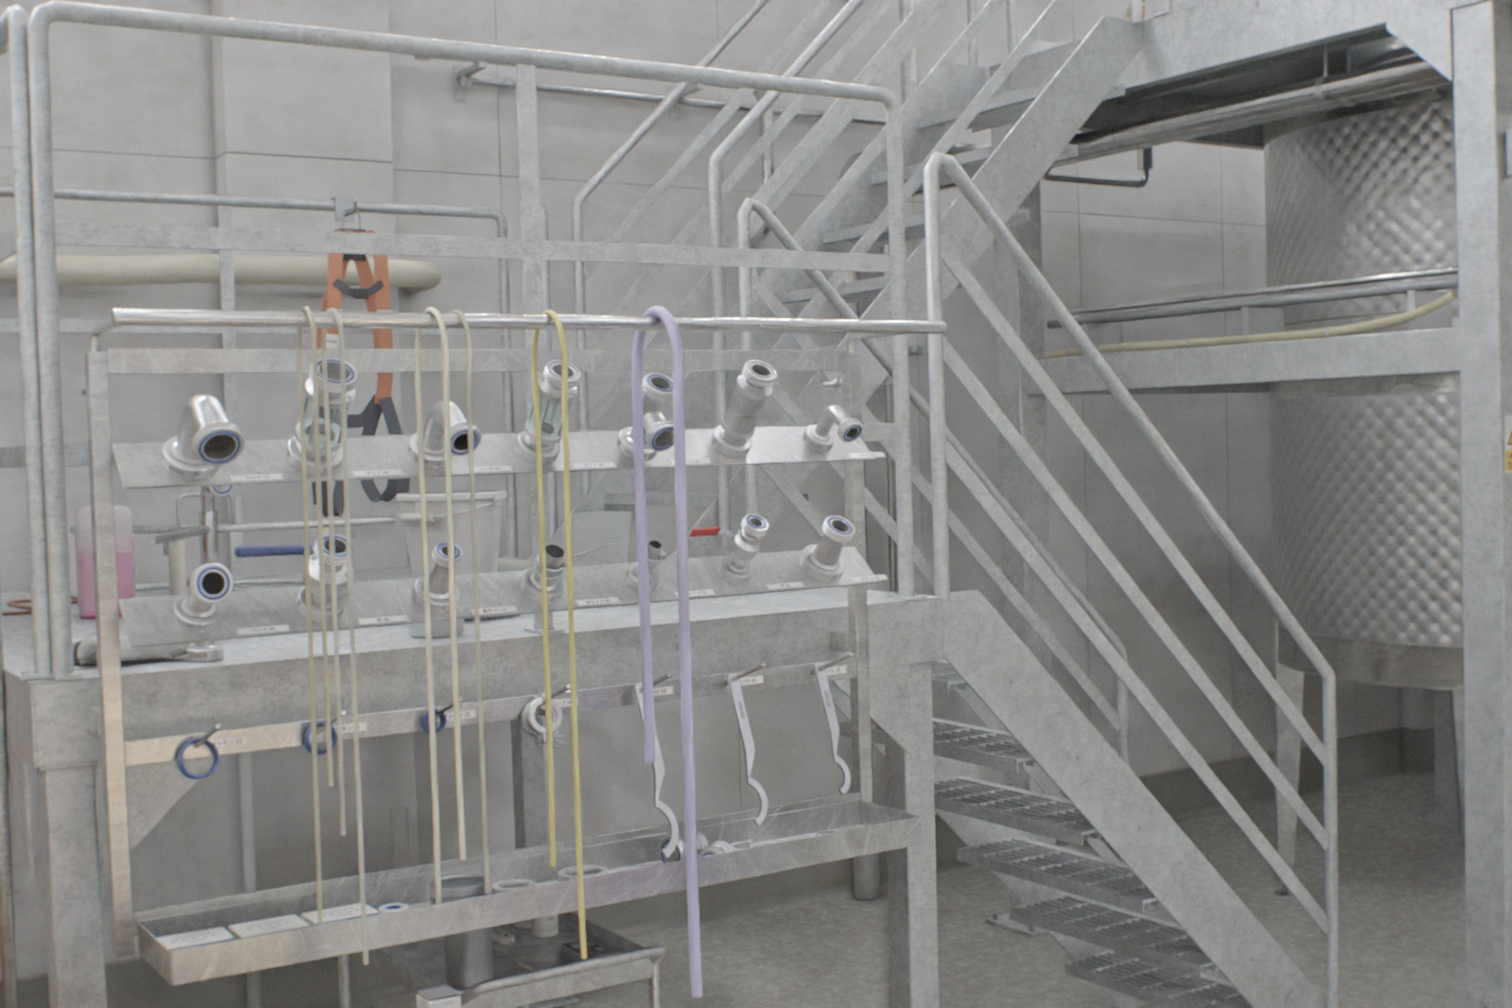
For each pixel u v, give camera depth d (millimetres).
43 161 2854
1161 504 7946
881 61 5039
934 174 3915
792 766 6837
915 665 3871
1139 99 6545
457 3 6012
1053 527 7580
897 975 3934
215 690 3007
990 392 7370
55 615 2880
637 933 6424
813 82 3710
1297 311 6255
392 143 5753
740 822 3497
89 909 2913
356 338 5693
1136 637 7870
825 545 3492
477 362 3172
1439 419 5760
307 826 5625
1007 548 6343
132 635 2775
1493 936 4704
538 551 3381
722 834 3474
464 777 6071
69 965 2896
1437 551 5784
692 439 3396
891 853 3933
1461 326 4711
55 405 2873
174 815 5520
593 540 5449
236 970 2724
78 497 5344
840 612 3743
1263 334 5343
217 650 3071
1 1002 5228
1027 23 7458
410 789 5819
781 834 3552
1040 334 6297
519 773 5613
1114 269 7761
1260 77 6587
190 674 2983
